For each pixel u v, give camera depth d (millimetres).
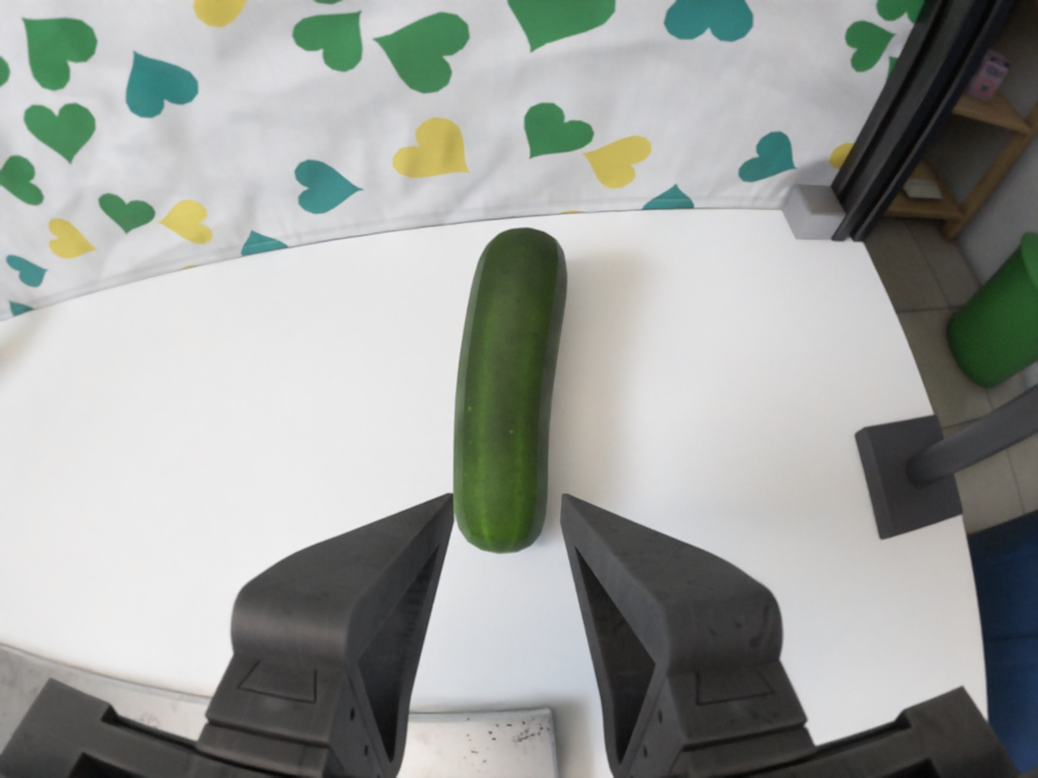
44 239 237
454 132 238
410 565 98
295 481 238
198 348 272
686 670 65
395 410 252
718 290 276
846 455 234
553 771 169
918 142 207
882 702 180
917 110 186
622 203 297
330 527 228
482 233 297
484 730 177
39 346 281
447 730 177
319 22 170
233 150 223
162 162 217
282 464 241
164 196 239
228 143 218
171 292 291
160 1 138
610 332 267
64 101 161
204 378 263
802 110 227
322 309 279
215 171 233
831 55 192
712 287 277
